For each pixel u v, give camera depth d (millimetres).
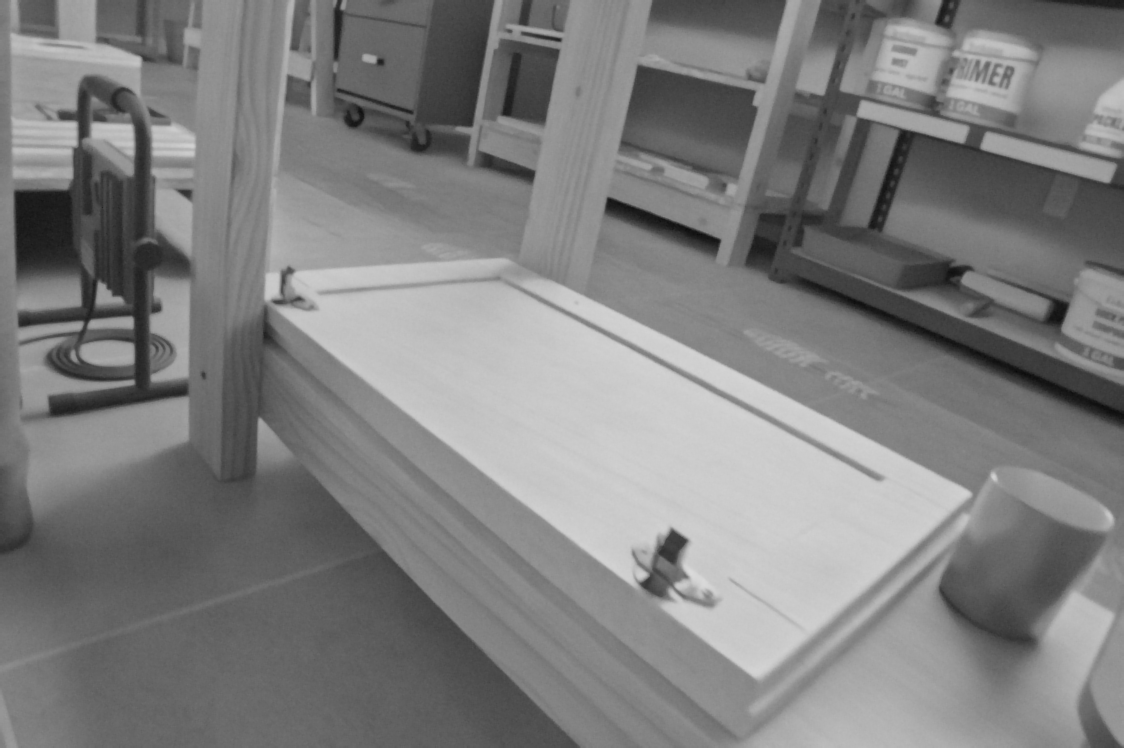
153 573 575
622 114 844
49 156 991
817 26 2277
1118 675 289
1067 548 438
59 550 573
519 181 2563
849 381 1331
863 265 1777
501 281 866
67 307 939
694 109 2664
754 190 1912
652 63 2043
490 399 582
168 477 692
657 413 618
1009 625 467
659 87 2758
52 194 1454
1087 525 476
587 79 833
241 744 455
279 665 521
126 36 4472
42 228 1256
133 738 441
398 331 670
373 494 562
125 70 1538
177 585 569
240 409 682
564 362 679
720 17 2521
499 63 2540
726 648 366
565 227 893
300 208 1689
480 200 2138
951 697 414
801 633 386
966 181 2036
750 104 2499
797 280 2014
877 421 1179
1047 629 474
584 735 427
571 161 870
